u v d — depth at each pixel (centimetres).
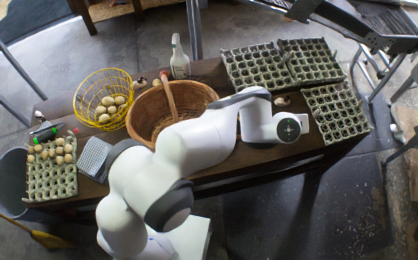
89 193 106.6
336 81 128.6
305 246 161.4
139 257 64.1
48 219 149.1
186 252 99.7
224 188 147.6
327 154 150.3
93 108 125.8
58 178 107.4
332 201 174.0
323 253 157.8
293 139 68.0
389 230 159.2
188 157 47.3
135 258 64.0
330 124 115.3
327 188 178.5
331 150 122.8
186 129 48.8
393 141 192.1
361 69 210.1
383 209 167.3
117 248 52.0
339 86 127.2
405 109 205.8
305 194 177.7
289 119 67.0
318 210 171.9
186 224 104.9
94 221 167.2
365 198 172.7
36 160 111.6
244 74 128.8
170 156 47.3
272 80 123.2
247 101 66.3
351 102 121.9
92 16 249.8
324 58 129.1
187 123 50.9
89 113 124.5
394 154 165.6
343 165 185.5
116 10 250.5
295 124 67.0
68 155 108.6
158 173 46.7
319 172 168.2
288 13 101.4
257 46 133.5
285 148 113.1
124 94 128.5
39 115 121.8
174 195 44.4
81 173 110.7
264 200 177.5
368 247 155.7
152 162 48.7
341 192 176.4
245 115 73.0
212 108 59.4
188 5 134.9
